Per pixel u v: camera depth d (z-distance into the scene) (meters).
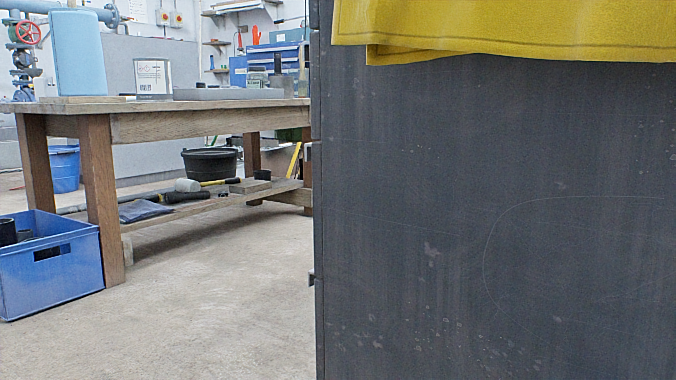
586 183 0.411
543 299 0.449
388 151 0.516
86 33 1.273
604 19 0.296
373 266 0.553
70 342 1.082
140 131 1.408
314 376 0.940
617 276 0.410
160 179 3.083
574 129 0.409
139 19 5.041
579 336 0.436
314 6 0.542
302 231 1.924
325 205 0.578
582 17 0.310
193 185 1.901
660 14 0.291
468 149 0.465
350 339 0.592
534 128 0.427
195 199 1.830
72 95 1.286
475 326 0.493
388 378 0.569
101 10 4.285
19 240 1.397
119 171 2.838
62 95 1.292
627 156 0.391
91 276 1.329
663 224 0.385
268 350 1.037
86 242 1.307
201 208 1.705
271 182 2.022
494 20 0.341
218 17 5.254
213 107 1.588
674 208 0.379
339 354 0.607
